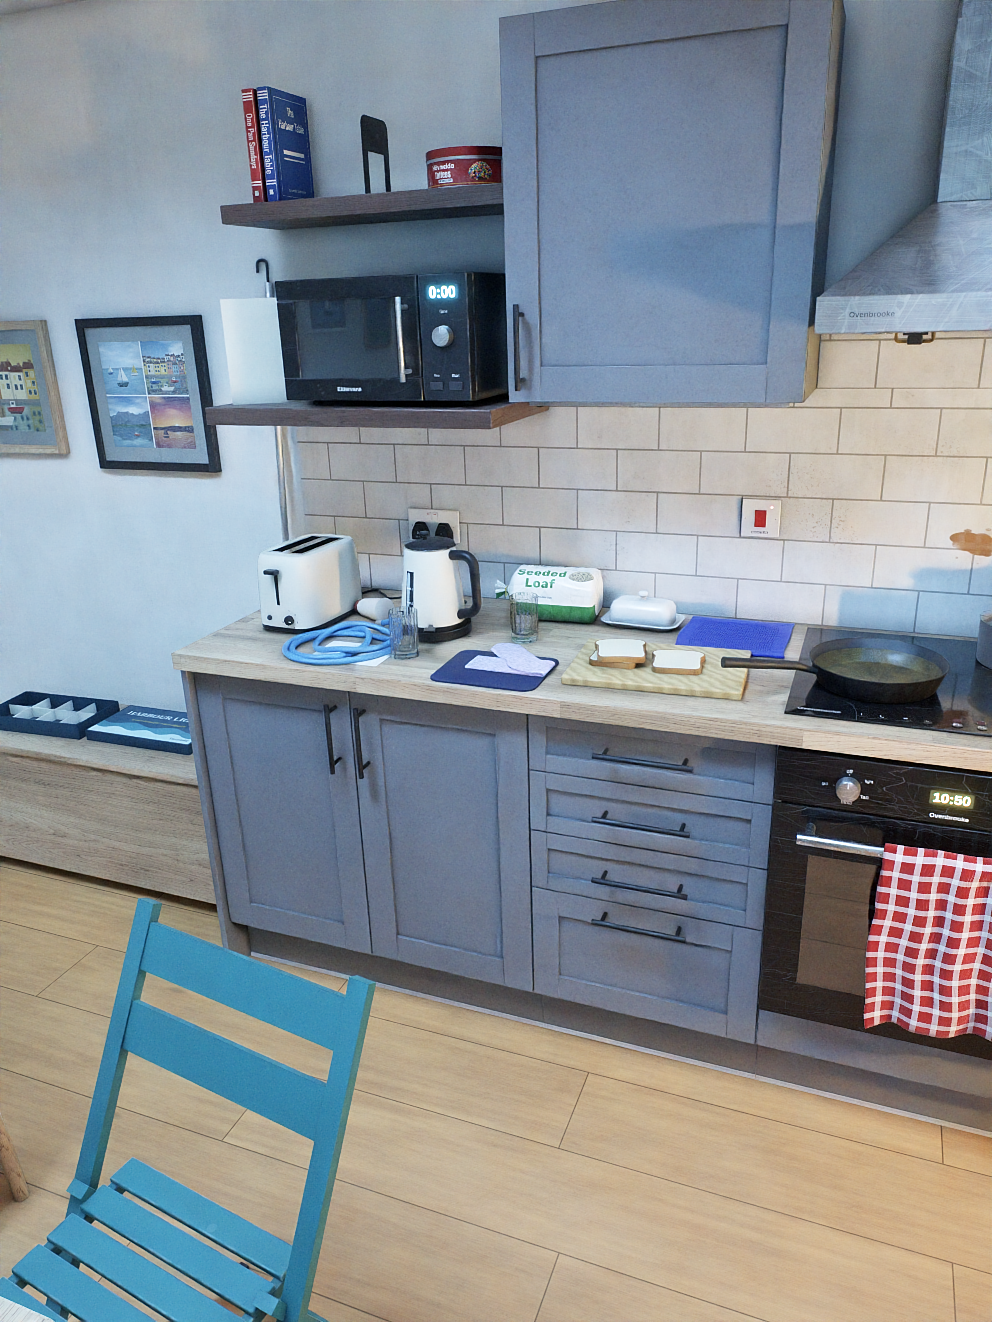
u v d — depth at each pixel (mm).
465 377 2026
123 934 2736
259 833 2387
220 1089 1342
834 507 2176
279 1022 1316
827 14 1614
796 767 1766
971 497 2068
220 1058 1351
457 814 2145
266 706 2244
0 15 2539
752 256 1784
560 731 1979
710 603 2355
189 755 2762
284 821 2343
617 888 2046
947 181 1702
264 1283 1261
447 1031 2329
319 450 2612
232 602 2906
